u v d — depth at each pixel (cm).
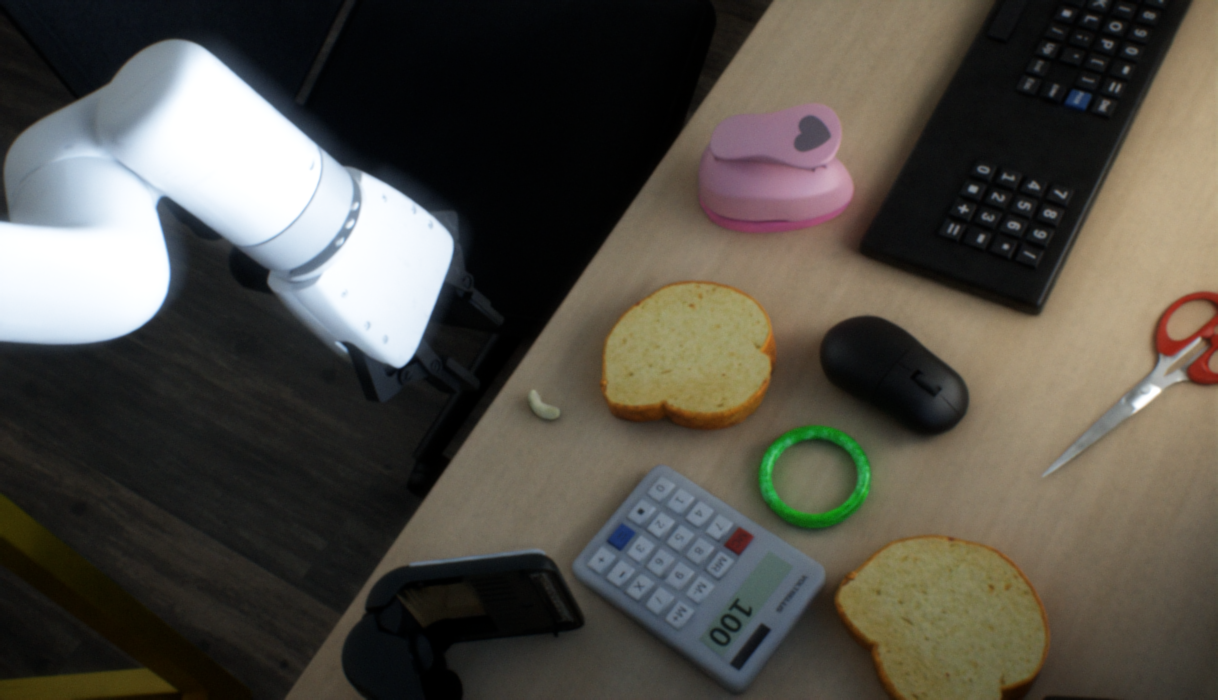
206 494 193.3
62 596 138.2
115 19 132.8
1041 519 94.6
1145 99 110.5
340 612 181.0
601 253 111.7
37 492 198.1
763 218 108.7
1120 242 104.4
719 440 101.6
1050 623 91.0
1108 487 94.9
